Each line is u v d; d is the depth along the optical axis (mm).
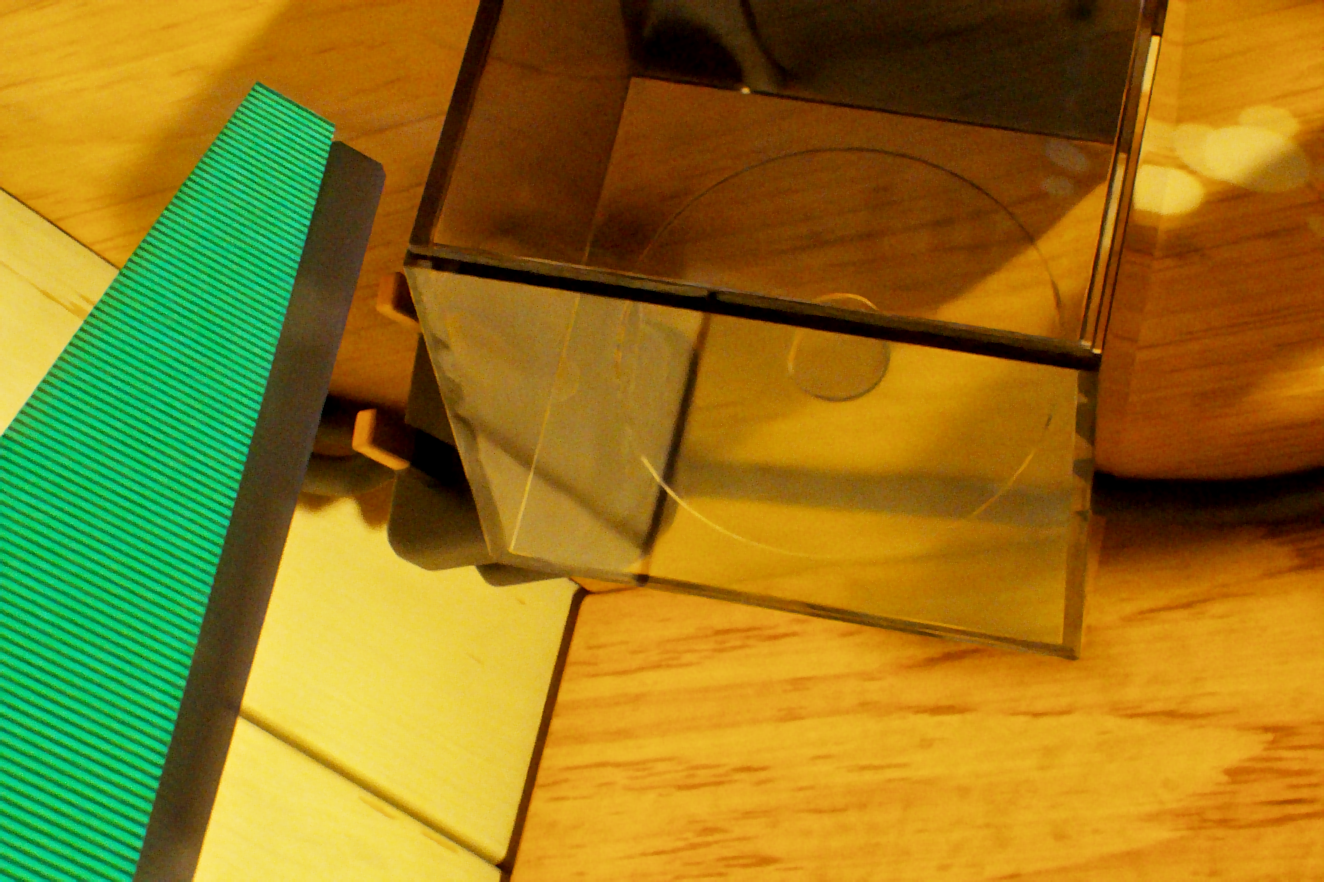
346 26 469
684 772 589
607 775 601
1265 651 519
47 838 67
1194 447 525
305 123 95
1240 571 530
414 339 551
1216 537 536
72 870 67
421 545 503
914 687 563
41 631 72
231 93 493
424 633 605
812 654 582
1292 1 415
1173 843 513
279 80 486
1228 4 418
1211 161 450
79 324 553
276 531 82
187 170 517
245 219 89
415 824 597
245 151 92
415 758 599
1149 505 535
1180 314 489
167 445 80
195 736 75
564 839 600
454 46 467
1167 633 533
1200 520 532
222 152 91
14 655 71
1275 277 474
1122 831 520
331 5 465
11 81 504
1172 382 508
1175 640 532
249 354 84
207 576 77
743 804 576
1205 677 524
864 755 563
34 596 73
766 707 583
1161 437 524
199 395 82
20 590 73
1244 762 511
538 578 513
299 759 578
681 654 604
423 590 606
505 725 618
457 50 468
